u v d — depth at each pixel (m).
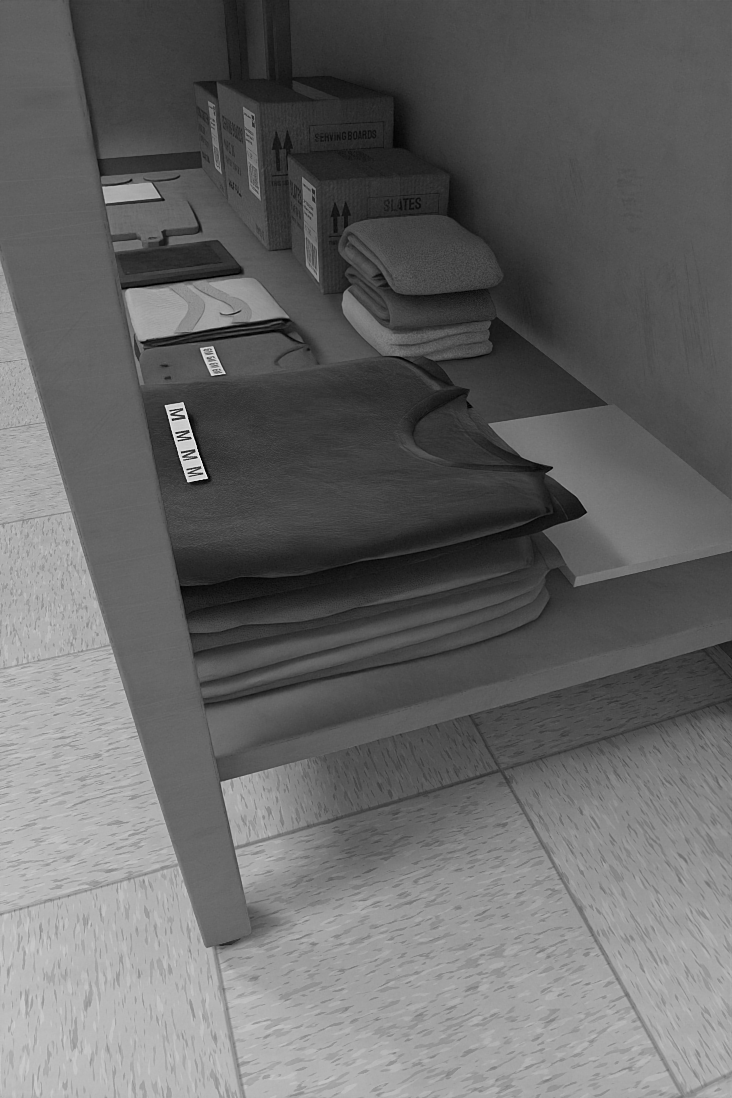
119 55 2.541
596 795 0.725
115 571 0.353
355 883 0.655
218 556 0.481
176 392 0.670
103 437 0.311
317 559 0.500
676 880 0.655
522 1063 0.542
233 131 1.520
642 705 0.814
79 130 0.243
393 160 1.270
